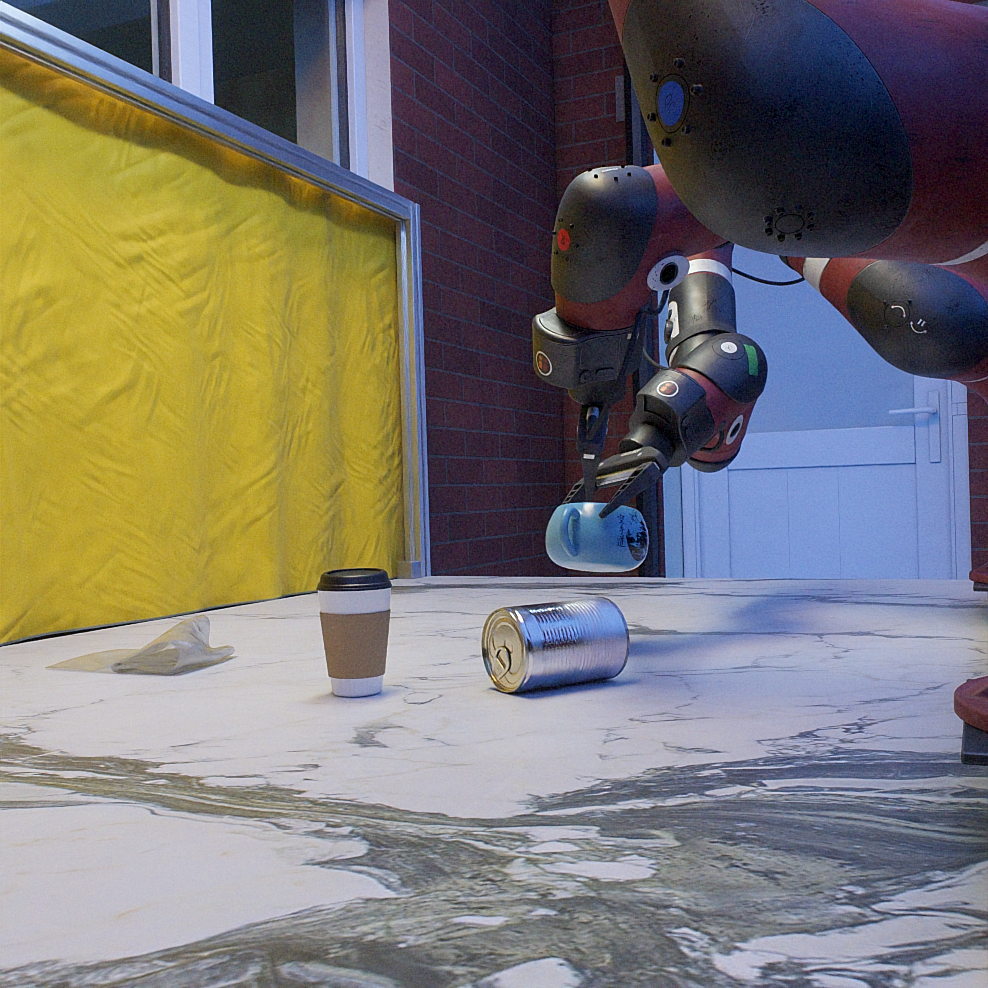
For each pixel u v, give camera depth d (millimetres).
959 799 576
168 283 1631
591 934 415
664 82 527
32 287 1408
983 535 3021
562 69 3541
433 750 721
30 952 413
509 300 3184
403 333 2249
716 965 385
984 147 522
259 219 1843
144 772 685
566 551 1082
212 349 1729
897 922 418
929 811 557
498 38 3157
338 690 922
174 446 1631
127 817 588
